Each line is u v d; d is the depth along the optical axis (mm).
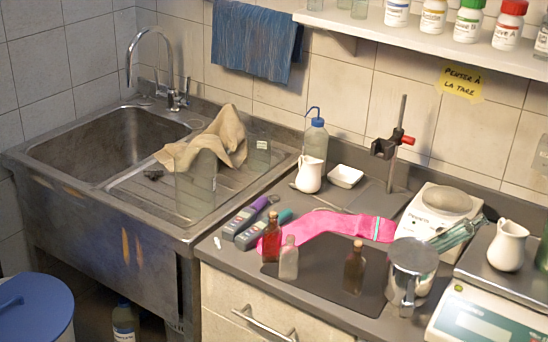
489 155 1569
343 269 1387
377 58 1635
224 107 1753
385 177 1730
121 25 2035
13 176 1858
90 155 2015
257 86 1904
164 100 2116
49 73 1849
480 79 1500
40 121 1878
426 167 1657
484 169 1593
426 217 1466
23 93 1793
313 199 1639
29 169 1709
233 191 1660
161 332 2147
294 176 1737
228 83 1966
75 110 1983
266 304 1403
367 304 1291
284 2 1725
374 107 1701
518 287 1192
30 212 1819
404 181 1700
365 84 1687
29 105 1824
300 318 1357
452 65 1526
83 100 1998
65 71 1898
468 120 1563
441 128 1614
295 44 1718
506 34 1291
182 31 1985
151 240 1521
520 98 1467
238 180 1705
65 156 1926
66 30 1852
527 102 1461
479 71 1493
